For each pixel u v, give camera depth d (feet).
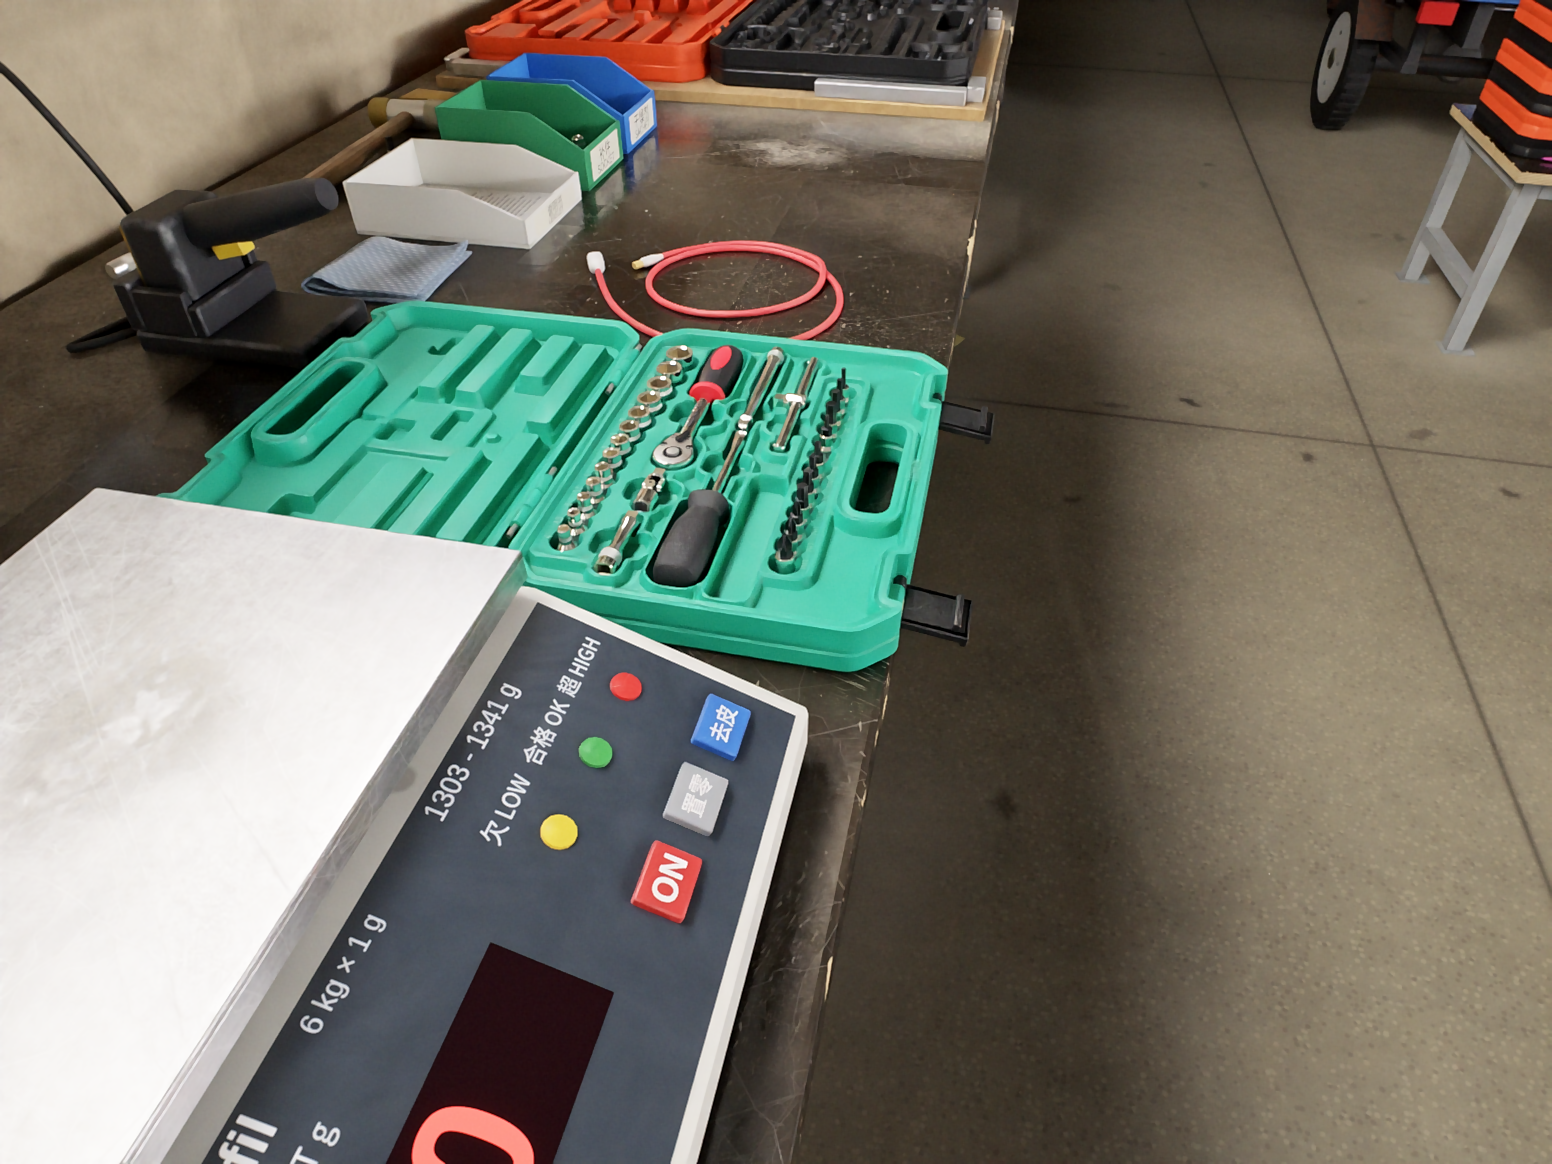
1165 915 4.185
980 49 4.627
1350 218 10.057
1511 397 7.392
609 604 1.673
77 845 1.011
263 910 0.957
